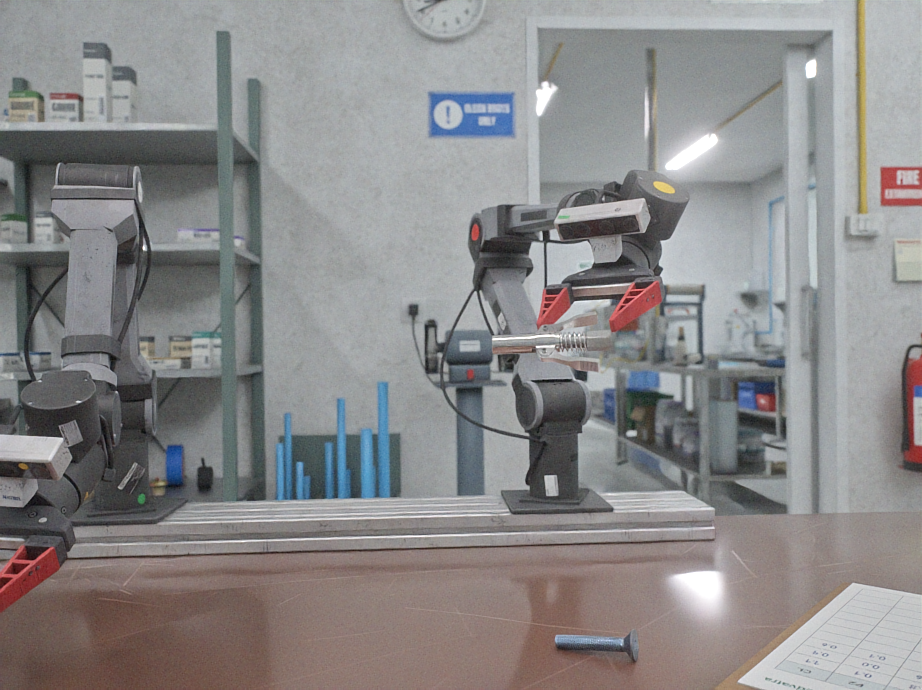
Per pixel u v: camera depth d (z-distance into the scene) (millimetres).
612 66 5402
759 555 909
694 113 6556
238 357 2654
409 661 620
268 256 2657
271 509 1011
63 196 830
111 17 2624
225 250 2216
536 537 965
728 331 9364
